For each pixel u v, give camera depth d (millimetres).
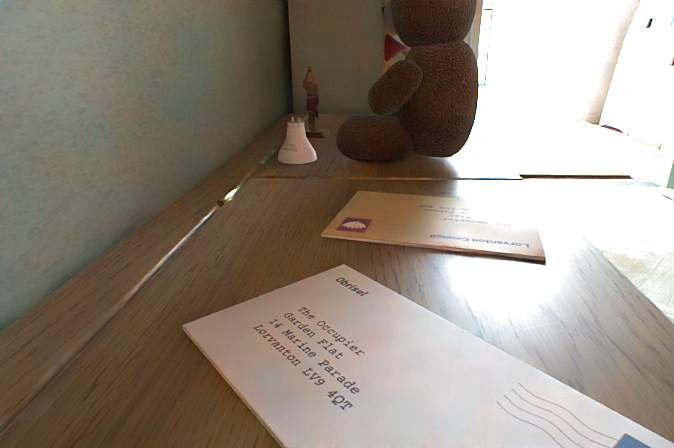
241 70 731
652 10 2911
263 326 236
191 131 541
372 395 189
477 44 1753
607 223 1599
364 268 302
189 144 536
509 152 2645
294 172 532
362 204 414
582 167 2254
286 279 289
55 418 183
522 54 5086
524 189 459
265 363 208
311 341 223
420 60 511
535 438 167
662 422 177
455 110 516
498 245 326
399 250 328
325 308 251
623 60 3191
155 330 239
